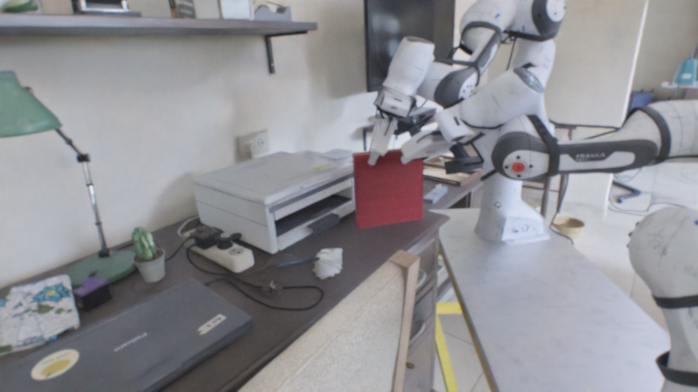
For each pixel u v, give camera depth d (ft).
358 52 5.524
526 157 2.247
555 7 3.274
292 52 4.583
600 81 8.067
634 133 2.110
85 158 2.843
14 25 2.107
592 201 8.868
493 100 2.402
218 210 3.336
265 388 1.172
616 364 2.335
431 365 4.179
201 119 3.842
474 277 3.288
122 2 2.754
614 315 2.747
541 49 3.539
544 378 2.266
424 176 6.617
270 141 4.578
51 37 2.810
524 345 2.521
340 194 3.762
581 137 8.610
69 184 3.070
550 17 3.300
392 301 1.716
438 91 2.999
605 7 7.640
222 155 4.106
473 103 2.524
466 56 8.357
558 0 3.280
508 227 3.795
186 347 2.009
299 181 3.163
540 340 2.555
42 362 1.960
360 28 5.459
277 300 2.485
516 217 3.774
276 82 4.482
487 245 3.798
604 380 2.231
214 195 3.299
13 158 2.772
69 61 2.920
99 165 3.211
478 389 4.644
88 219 3.223
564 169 2.256
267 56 4.316
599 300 2.912
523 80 2.293
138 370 1.876
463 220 4.369
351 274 2.729
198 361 1.980
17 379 1.862
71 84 2.956
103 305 2.534
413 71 2.895
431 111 5.994
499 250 3.694
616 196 10.035
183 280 2.771
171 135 3.637
